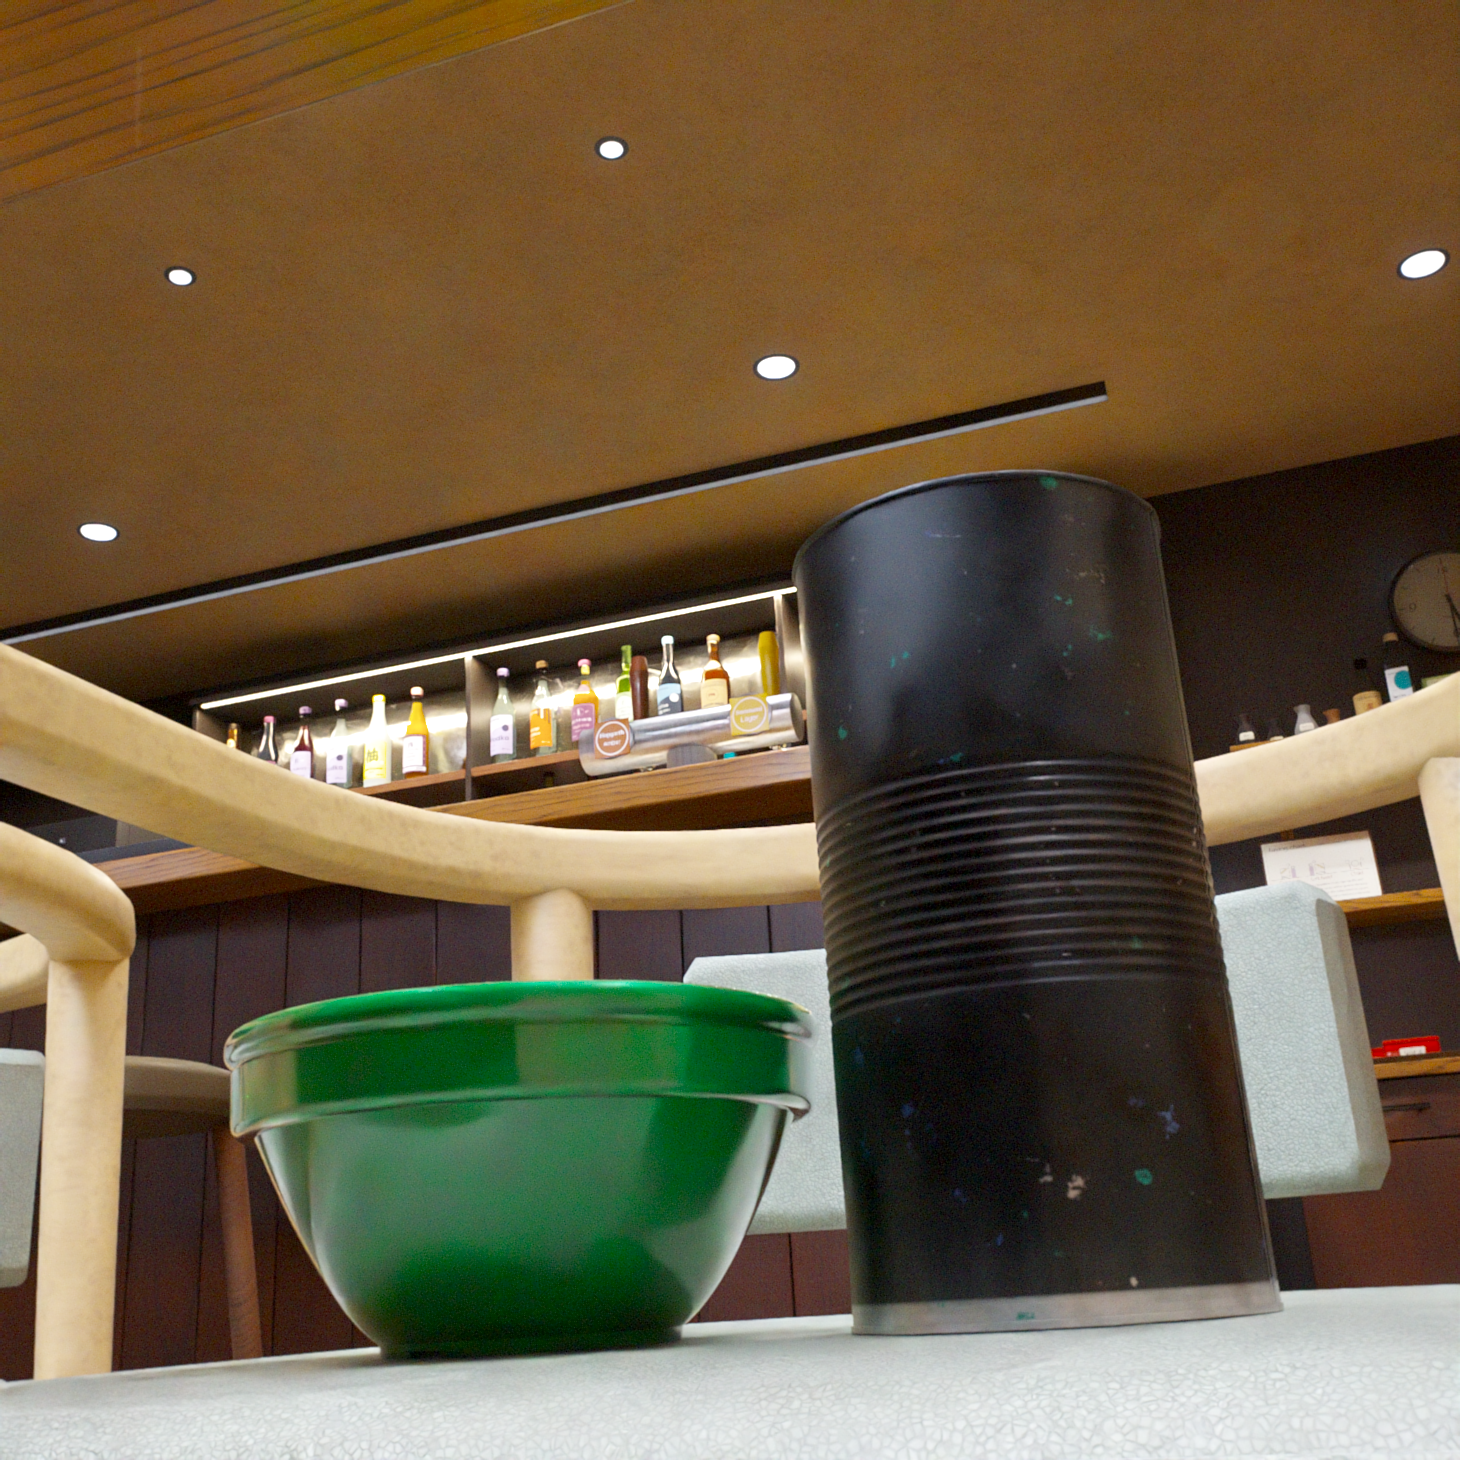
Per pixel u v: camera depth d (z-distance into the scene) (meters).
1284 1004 0.631
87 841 4.551
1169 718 0.390
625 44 2.675
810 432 3.924
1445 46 2.788
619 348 3.530
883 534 0.399
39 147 0.352
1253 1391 0.236
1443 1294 0.420
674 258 3.234
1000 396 3.814
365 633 4.931
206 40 0.325
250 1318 1.798
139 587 4.534
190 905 2.320
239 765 0.615
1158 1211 0.337
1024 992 0.352
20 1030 2.364
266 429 3.767
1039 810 0.365
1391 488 4.138
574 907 0.741
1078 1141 0.340
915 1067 0.358
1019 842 0.363
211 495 4.053
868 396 3.780
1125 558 0.398
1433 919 3.796
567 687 4.774
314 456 3.898
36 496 4.007
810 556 0.422
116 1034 0.815
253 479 3.988
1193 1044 0.357
